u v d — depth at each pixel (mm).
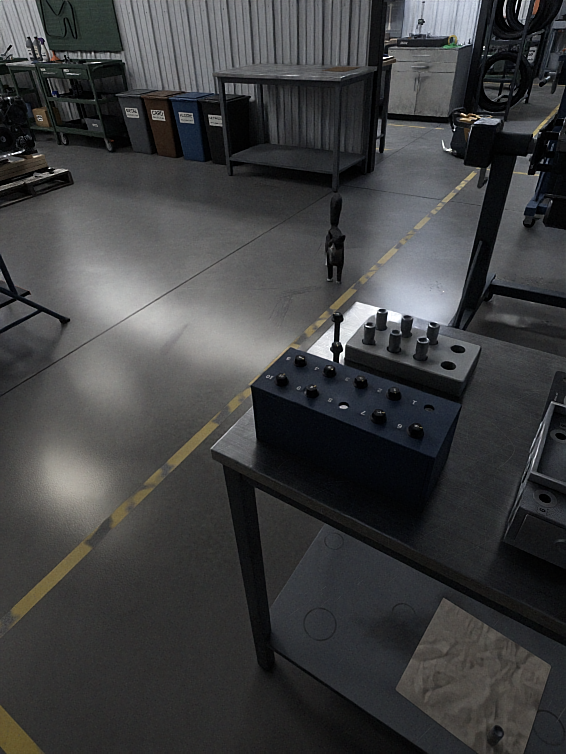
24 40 6256
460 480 666
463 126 4912
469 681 1053
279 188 4432
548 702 1017
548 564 564
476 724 991
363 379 661
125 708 1194
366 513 629
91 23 5500
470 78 6394
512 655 1091
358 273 3012
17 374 2315
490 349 905
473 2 5961
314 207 3993
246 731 1146
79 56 5895
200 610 1379
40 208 4255
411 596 1208
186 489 1726
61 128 5999
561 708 1008
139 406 2094
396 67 6244
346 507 638
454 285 2840
